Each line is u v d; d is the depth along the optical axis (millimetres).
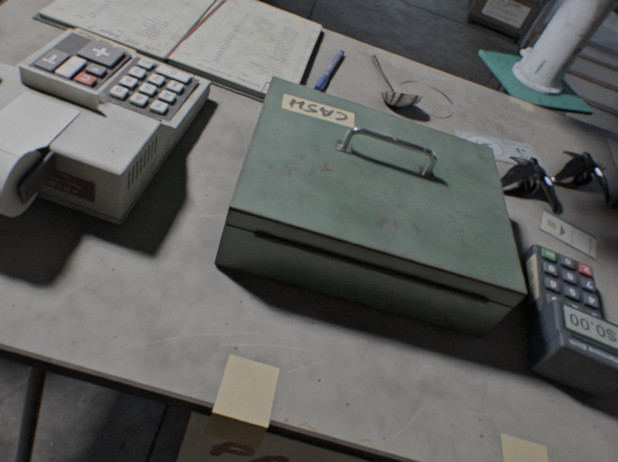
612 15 4500
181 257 518
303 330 502
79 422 1073
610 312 653
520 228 719
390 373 497
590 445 508
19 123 468
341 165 546
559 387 546
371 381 485
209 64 743
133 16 777
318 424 442
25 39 683
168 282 494
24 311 434
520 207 754
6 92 493
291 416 440
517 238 701
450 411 488
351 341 509
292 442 442
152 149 530
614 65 2016
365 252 480
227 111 705
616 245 759
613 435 524
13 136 451
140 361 434
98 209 505
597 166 839
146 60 660
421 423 471
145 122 522
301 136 561
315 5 2830
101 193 489
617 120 1658
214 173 615
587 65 1927
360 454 445
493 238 537
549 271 617
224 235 487
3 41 667
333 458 453
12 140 442
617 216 815
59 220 506
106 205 499
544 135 932
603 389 532
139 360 434
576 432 514
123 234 517
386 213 515
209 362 451
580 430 517
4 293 440
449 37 3078
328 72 836
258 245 491
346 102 635
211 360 453
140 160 504
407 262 483
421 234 508
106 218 512
